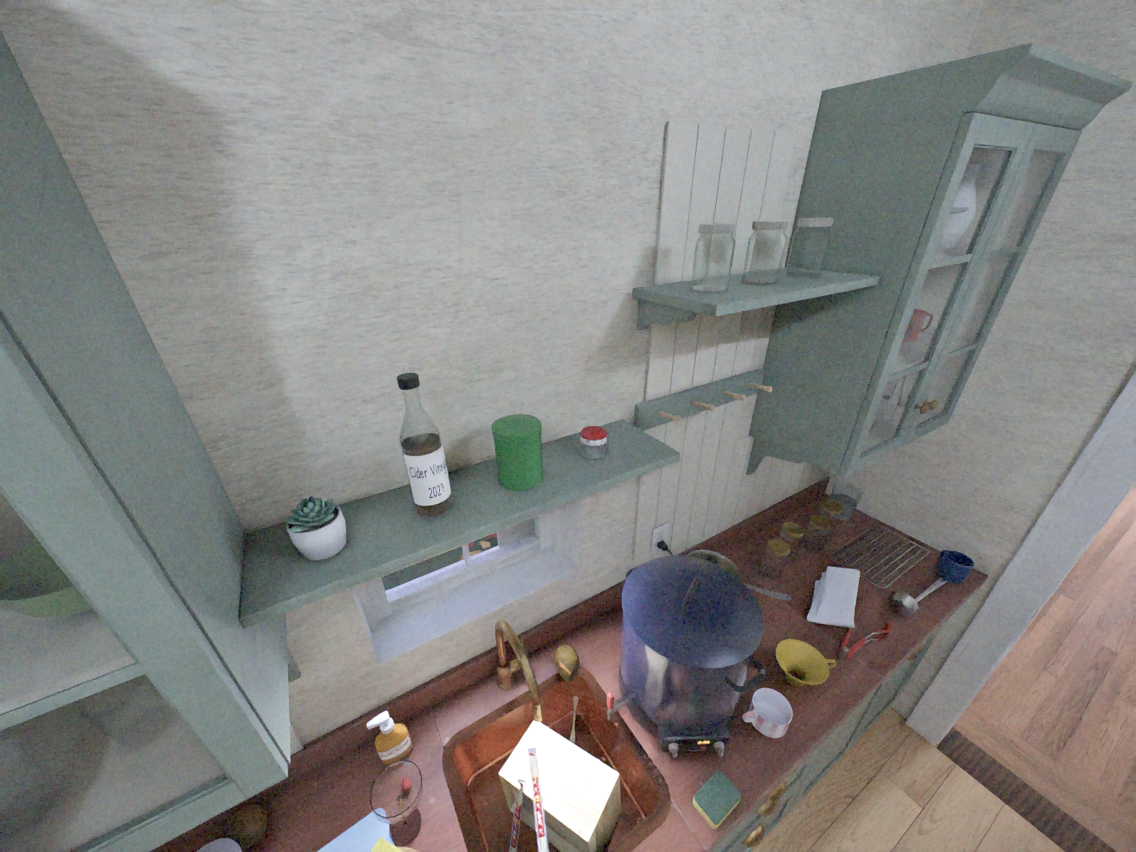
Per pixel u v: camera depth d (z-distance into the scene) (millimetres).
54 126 491
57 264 419
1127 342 1171
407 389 692
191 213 577
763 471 1659
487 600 1236
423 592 1221
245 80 553
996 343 1396
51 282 399
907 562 1616
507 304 860
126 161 529
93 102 498
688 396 1216
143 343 571
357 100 618
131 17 488
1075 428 1295
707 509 1560
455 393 879
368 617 1121
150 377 560
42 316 370
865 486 1876
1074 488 1317
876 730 1956
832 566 1630
